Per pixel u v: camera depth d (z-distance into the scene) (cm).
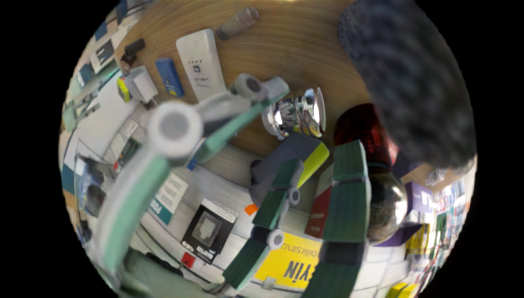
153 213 21.2
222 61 13.2
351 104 11.6
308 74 11.2
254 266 5.1
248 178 29.1
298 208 26.2
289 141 17.6
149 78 19.9
